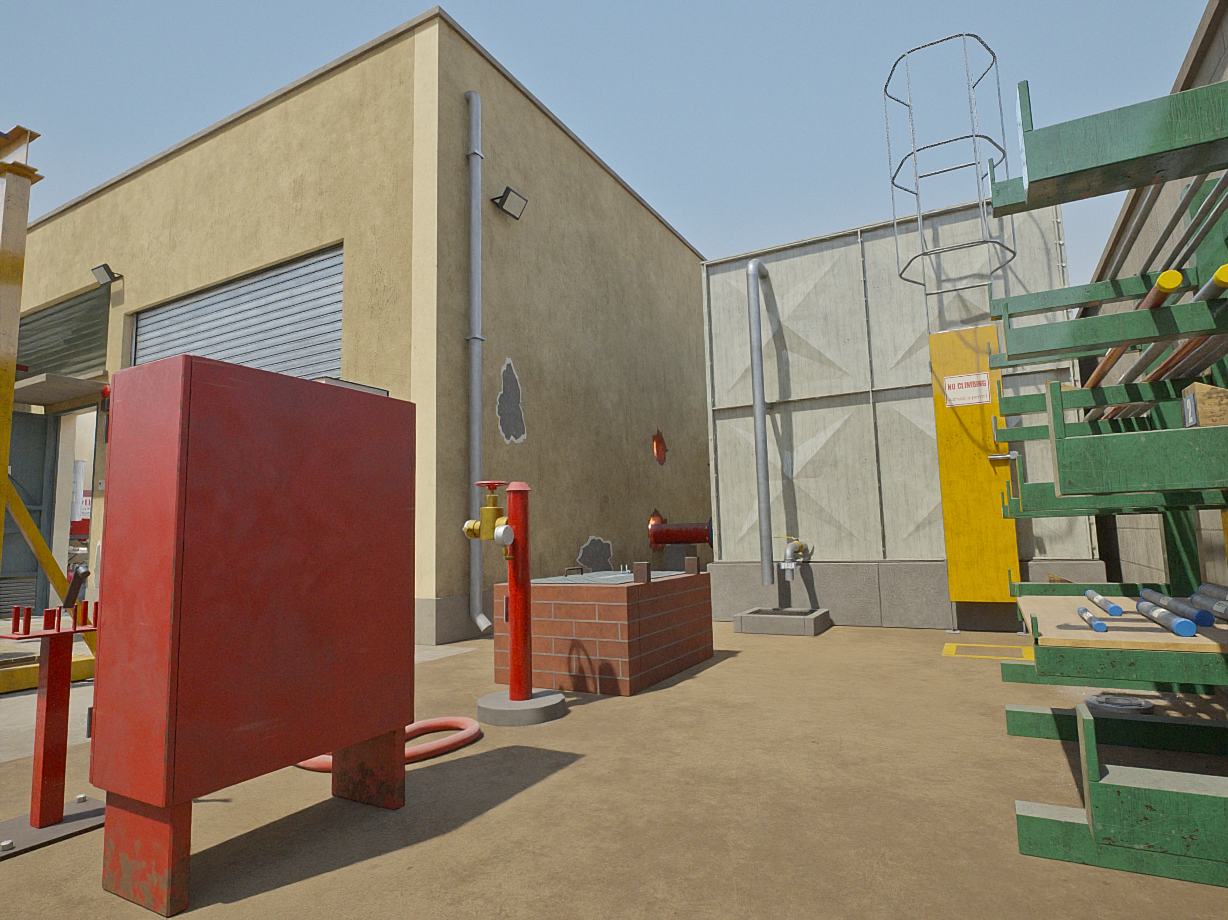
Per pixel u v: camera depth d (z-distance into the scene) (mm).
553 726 2416
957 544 4308
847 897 1233
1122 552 4348
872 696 2719
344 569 1603
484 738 2291
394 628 1723
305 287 5484
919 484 4692
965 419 4348
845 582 4749
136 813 1290
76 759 2161
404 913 1220
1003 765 1889
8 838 1544
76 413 7297
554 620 3034
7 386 3263
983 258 4611
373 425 1714
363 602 1644
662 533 7290
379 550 1700
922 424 4712
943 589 4450
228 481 1372
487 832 1552
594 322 6565
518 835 1532
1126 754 1945
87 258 7139
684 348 8573
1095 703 2367
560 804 1705
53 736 1632
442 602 4434
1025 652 3550
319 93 5464
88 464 9025
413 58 4961
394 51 5070
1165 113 676
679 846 1457
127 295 6661
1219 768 1809
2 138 3409
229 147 6023
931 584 4487
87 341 7166
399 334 4775
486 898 1265
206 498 1330
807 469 5054
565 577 3498
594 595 2948
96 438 6704
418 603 4445
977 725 2278
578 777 1895
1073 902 1191
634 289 7415
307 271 5493
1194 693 2596
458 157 4955
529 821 1607
